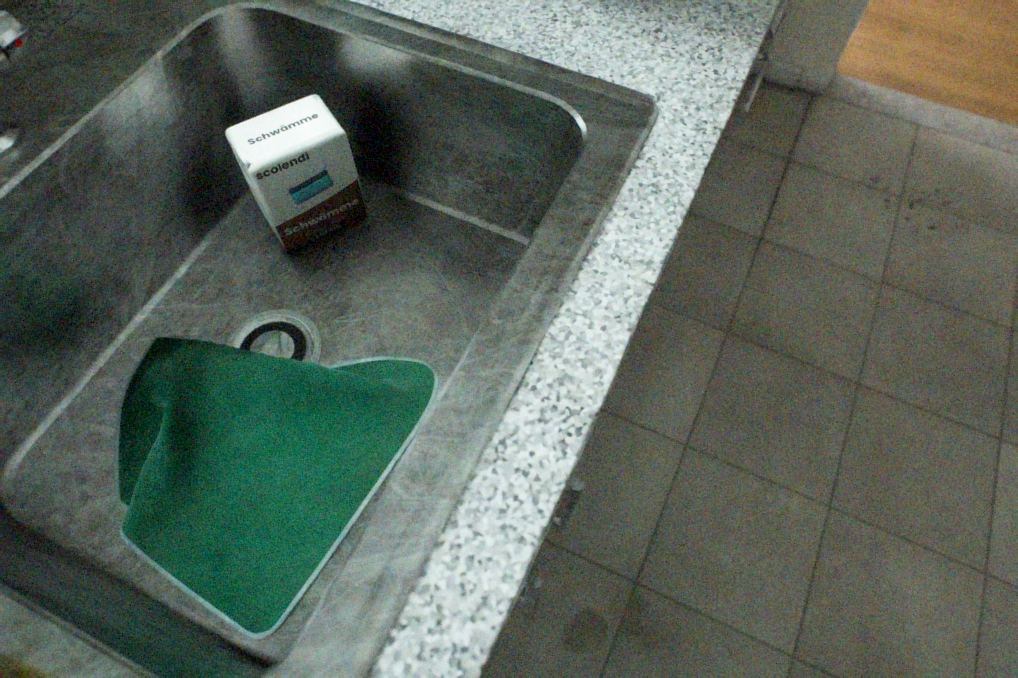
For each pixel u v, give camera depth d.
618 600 1.199
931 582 1.221
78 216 0.526
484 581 0.344
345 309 0.624
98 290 0.568
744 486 1.307
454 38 0.553
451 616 0.335
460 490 0.366
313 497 0.534
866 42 1.995
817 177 1.717
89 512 0.527
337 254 0.656
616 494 1.296
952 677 1.143
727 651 1.159
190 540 0.515
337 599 0.336
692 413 1.383
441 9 0.579
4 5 0.574
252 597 0.495
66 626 0.330
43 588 0.371
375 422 0.564
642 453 1.338
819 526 1.270
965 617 1.192
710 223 1.634
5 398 0.524
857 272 1.569
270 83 0.641
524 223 0.652
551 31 0.566
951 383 1.426
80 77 0.526
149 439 0.555
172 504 0.522
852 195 1.689
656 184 0.481
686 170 0.488
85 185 0.523
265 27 0.594
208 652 0.422
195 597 0.494
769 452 1.343
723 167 1.729
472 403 0.391
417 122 0.608
